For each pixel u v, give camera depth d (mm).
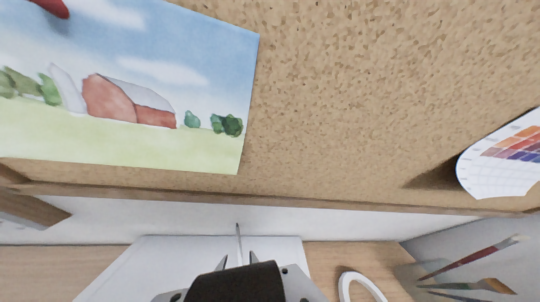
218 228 209
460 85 58
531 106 67
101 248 231
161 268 174
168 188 103
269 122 66
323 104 61
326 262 257
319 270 241
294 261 212
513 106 67
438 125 73
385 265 272
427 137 79
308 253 268
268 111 62
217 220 185
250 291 61
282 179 102
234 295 59
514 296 198
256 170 93
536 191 141
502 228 218
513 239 172
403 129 74
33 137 52
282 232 241
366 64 51
